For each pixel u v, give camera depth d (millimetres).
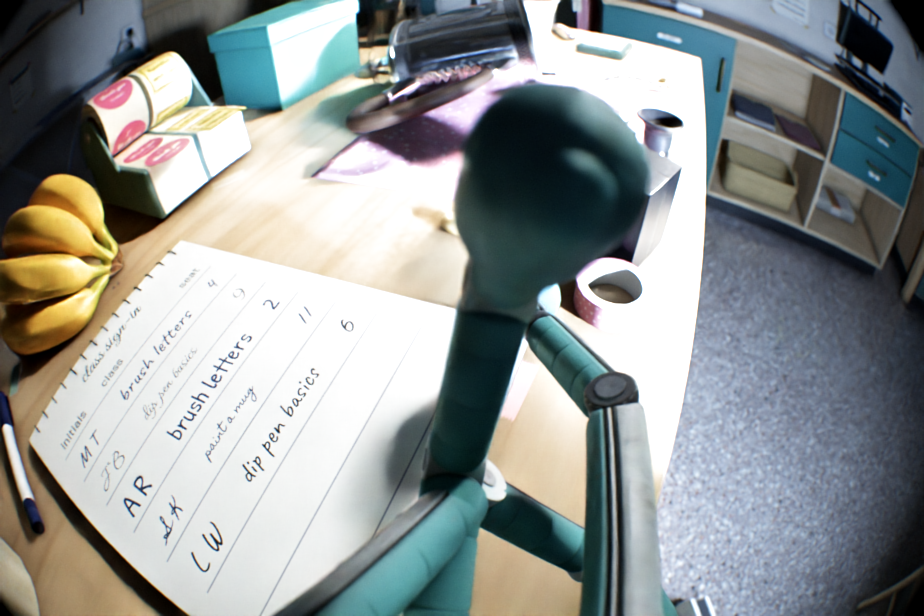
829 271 1611
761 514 983
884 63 982
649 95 473
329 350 228
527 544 122
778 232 1790
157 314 251
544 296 182
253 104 486
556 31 683
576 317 248
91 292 261
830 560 820
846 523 881
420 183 341
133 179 309
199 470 183
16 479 158
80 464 178
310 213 324
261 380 217
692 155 373
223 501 174
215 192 359
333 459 189
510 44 355
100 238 272
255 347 231
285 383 216
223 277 270
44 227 221
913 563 601
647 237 256
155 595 145
